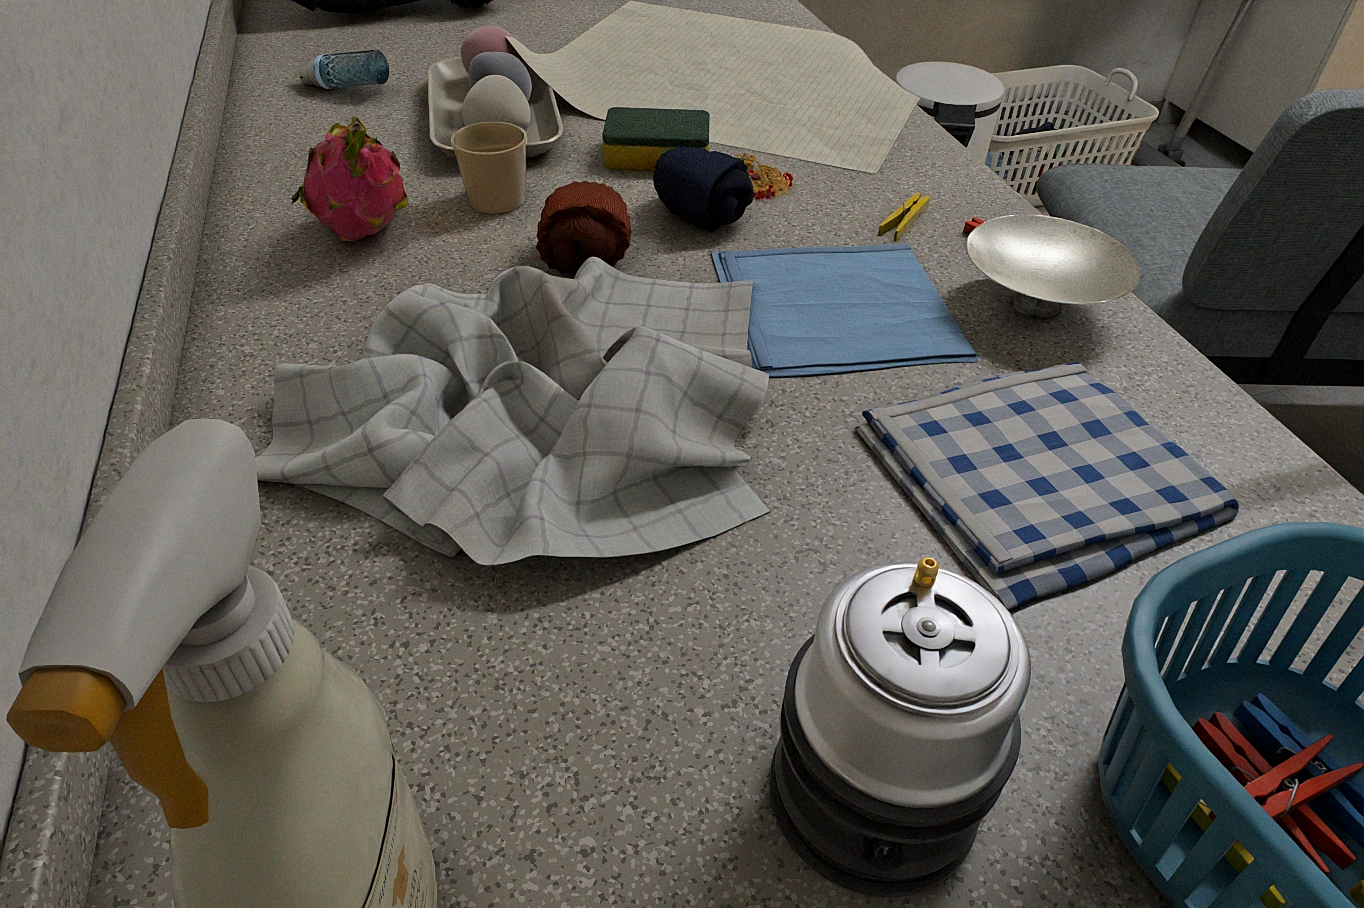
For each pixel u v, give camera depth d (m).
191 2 0.932
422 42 1.056
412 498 0.498
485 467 0.511
